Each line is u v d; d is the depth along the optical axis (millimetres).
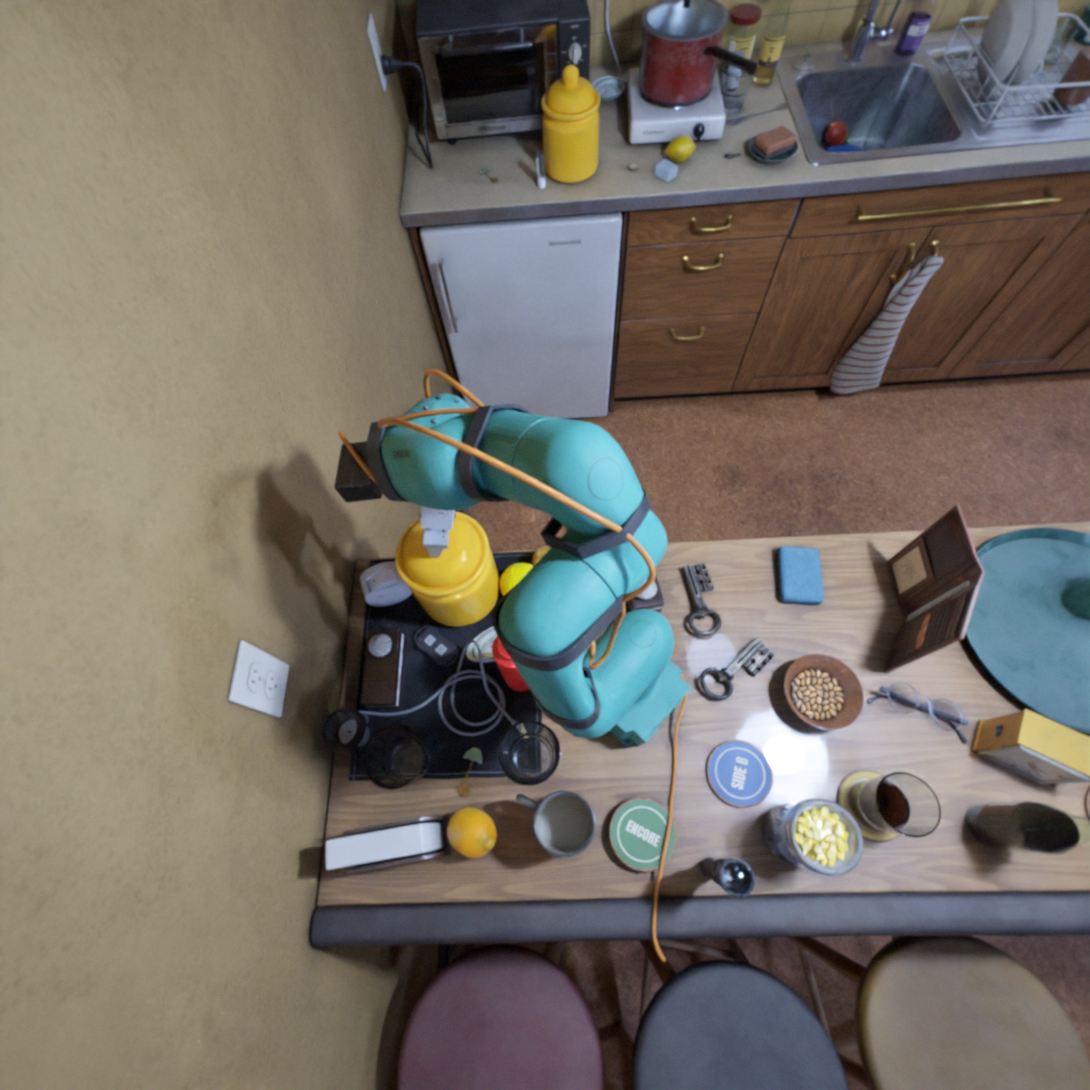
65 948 411
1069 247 1622
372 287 1186
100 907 440
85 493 443
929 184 1407
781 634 907
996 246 1618
